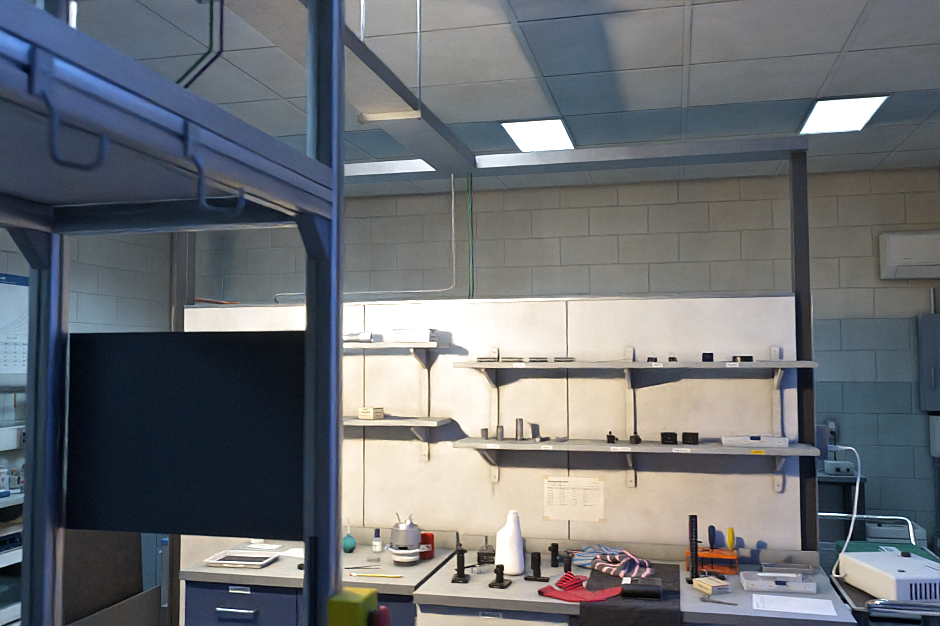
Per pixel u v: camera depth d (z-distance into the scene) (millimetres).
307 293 1280
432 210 6174
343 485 3156
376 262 6257
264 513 1326
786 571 2651
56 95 706
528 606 2370
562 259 5926
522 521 2989
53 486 1388
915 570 2396
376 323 3160
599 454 2937
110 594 3057
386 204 6263
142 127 821
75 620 2874
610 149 2961
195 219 1333
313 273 1280
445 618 2457
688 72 3576
